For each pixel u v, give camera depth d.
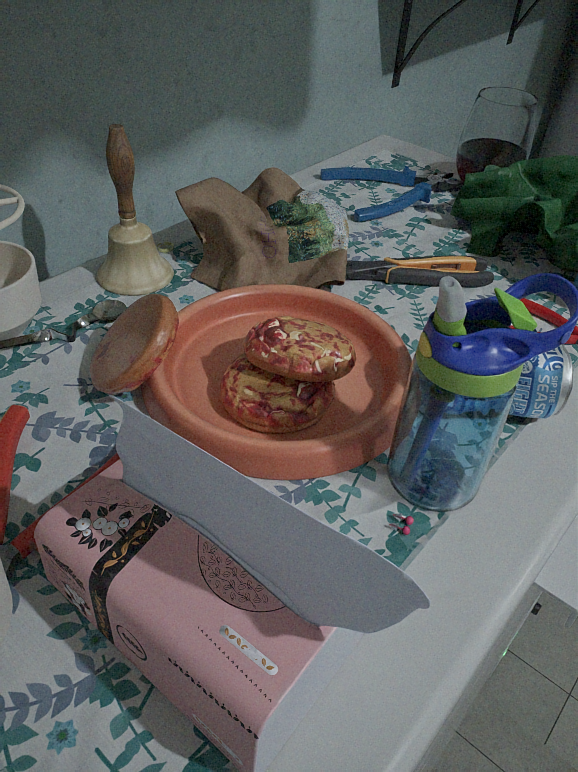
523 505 0.490
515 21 1.472
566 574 0.469
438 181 0.890
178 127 0.867
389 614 0.285
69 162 0.766
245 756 0.320
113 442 0.514
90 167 0.791
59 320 0.631
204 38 0.832
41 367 0.577
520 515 0.483
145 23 0.758
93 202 0.818
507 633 0.744
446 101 1.405
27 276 0.572
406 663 0.393
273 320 0.554
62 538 0.371
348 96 1.125
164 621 0.332
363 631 0.306
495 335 0.386
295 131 1.059
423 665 0.393
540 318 0.680
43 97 0.705
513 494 0.498
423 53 1.245
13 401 0.543
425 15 1.191
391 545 0.455
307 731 0.361
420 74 1.272
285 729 0.338
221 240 0.676
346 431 0.500
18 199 0.557
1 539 0.434
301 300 0.649
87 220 0.824
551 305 0.700
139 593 0.344
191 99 0.862
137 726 0.357
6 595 0.367
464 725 1.183
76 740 0.351
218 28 0.842
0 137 0.690
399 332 0.648
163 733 0.355
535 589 0.795
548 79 1.793
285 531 0.301
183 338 0.602
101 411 0.540
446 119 1.444
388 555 0.449
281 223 0.741
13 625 0.397
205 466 0.318
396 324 0.658
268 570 0.334
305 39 0.976
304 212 0.746
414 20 1.171
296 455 0.482
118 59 0.753
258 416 0.516
